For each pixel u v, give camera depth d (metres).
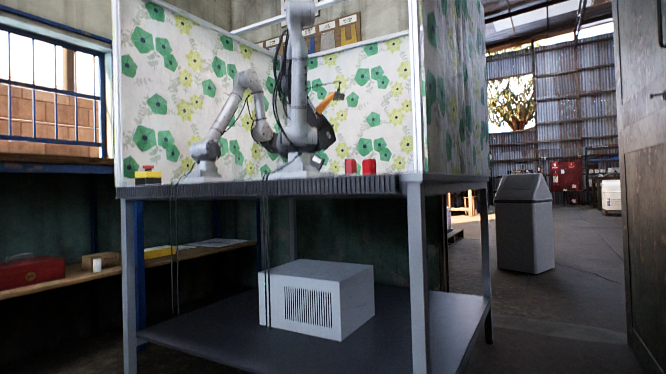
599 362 1.547
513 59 12.258
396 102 2.044
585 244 4.354
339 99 1.306
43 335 1.828
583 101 11.270
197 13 2.719
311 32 2.589
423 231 0.836
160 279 2.384
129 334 1.399
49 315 1.853
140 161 1.517
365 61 2.136
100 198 2.084
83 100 4.568
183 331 1.442
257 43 2.847
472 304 1.654
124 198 1.334
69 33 1.978
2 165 1.366
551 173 11.626
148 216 2.328
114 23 1.427
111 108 2.192
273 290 1.455
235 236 2.965
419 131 0.818
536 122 11.857
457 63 1.187
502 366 1.539
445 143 0.975
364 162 1.592
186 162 1.713
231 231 2.930
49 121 4.247
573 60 11.399
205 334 1.405
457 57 1.189
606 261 3.427
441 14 0.994
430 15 0.898
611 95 10.909
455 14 1.185
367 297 1.501
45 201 1.856
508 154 12.324
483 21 1.743
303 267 1.561
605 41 10.984
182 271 2.528
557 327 1.926
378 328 1.410
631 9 1.424
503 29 11.090
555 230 5.647
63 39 2.011
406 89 2.009
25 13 1.790
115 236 2.148
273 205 2.785
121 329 2.094
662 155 1.154
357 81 2.158
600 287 2.614
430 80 0.882
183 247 2.372
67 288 1.926
